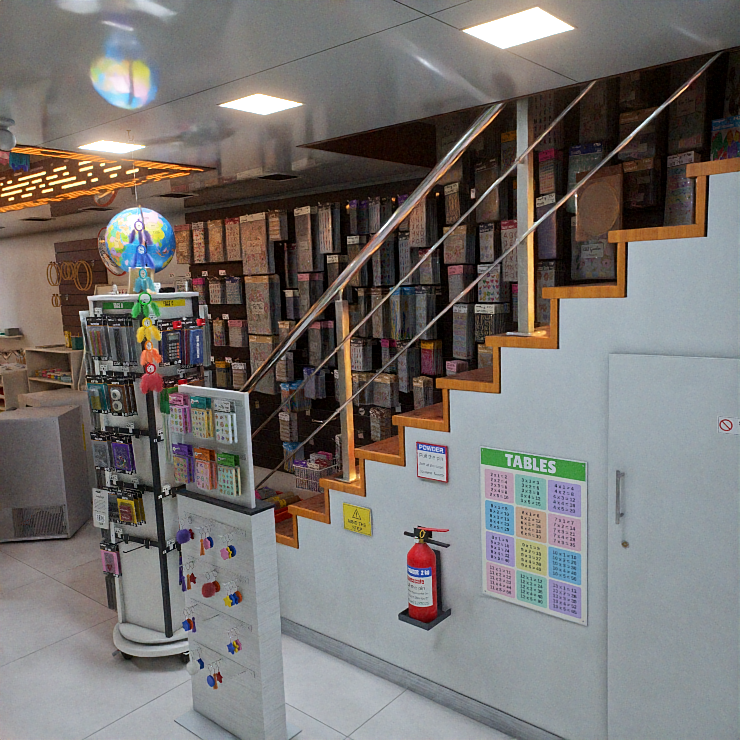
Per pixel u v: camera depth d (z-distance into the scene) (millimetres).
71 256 6445
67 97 2034
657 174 2884
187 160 3124
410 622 2588
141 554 3107
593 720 2324
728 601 1972
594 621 2272
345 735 2586
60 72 1799
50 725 2725
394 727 2618
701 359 1931
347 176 3794
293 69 1836
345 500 2950
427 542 2553
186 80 1901
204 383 3187
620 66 1937
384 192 3986
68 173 3994
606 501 2189
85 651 3257
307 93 2076
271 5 1408
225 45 1634
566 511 2279
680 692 2097
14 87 1920
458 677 2675
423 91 2105
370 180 3987
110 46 1616
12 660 3211
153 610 3119
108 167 3707
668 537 2056
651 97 2989
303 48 1674
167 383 2944
